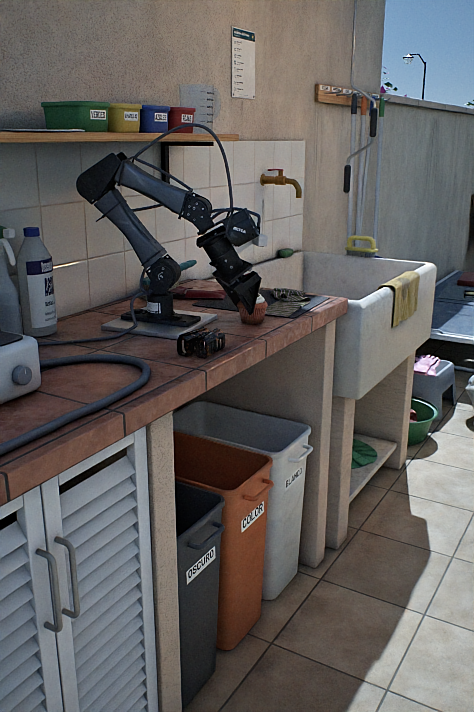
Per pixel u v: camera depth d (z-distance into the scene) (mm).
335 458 2173
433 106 4212
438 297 4551
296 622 1929
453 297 4552
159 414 1218
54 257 1681
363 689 1693
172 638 1446
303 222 2908
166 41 1931
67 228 1703
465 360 4218
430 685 1705
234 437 2170
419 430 3019
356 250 2731
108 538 1218
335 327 2028
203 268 2273
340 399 2107
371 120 2658
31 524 1037
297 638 1867
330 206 3131
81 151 1702
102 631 1261
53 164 1629
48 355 1426
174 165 2044
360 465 2589
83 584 1186
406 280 2278
